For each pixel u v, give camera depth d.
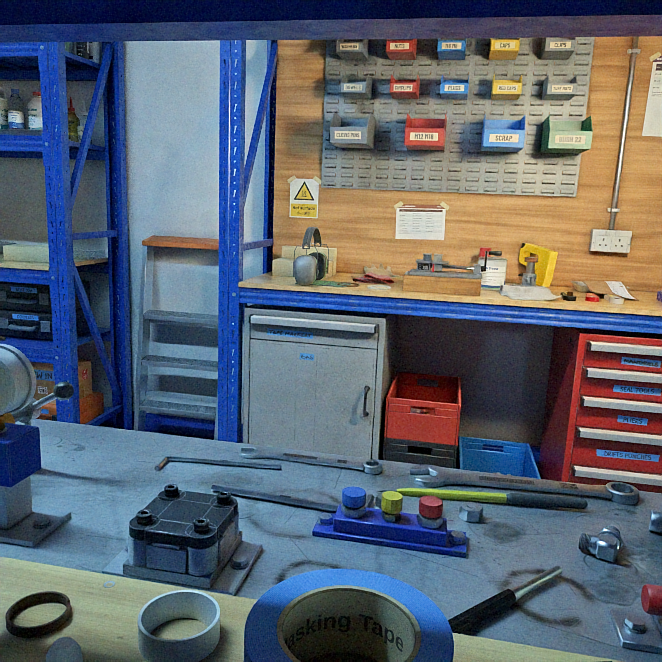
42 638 0.405
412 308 2.233
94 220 3.094
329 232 2.784
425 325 2.859
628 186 2.505
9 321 2.848
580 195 2.547
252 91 2.819
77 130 2.838
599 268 2.585
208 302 3.053
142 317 2.968
